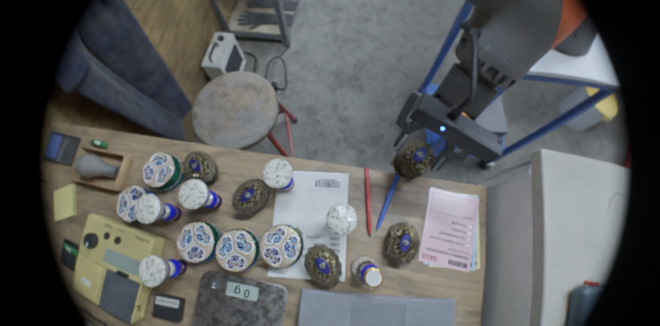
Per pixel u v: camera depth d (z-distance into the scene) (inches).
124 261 17.46
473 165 52.40
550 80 22.59
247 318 17.40
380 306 17.70
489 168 50.15
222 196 20.59
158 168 19.39
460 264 18.97
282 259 17.58
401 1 65.20
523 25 10.17
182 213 20.08
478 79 12.85
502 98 56.94
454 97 13.69
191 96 50.87
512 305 15.90
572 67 21.71
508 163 52.50
